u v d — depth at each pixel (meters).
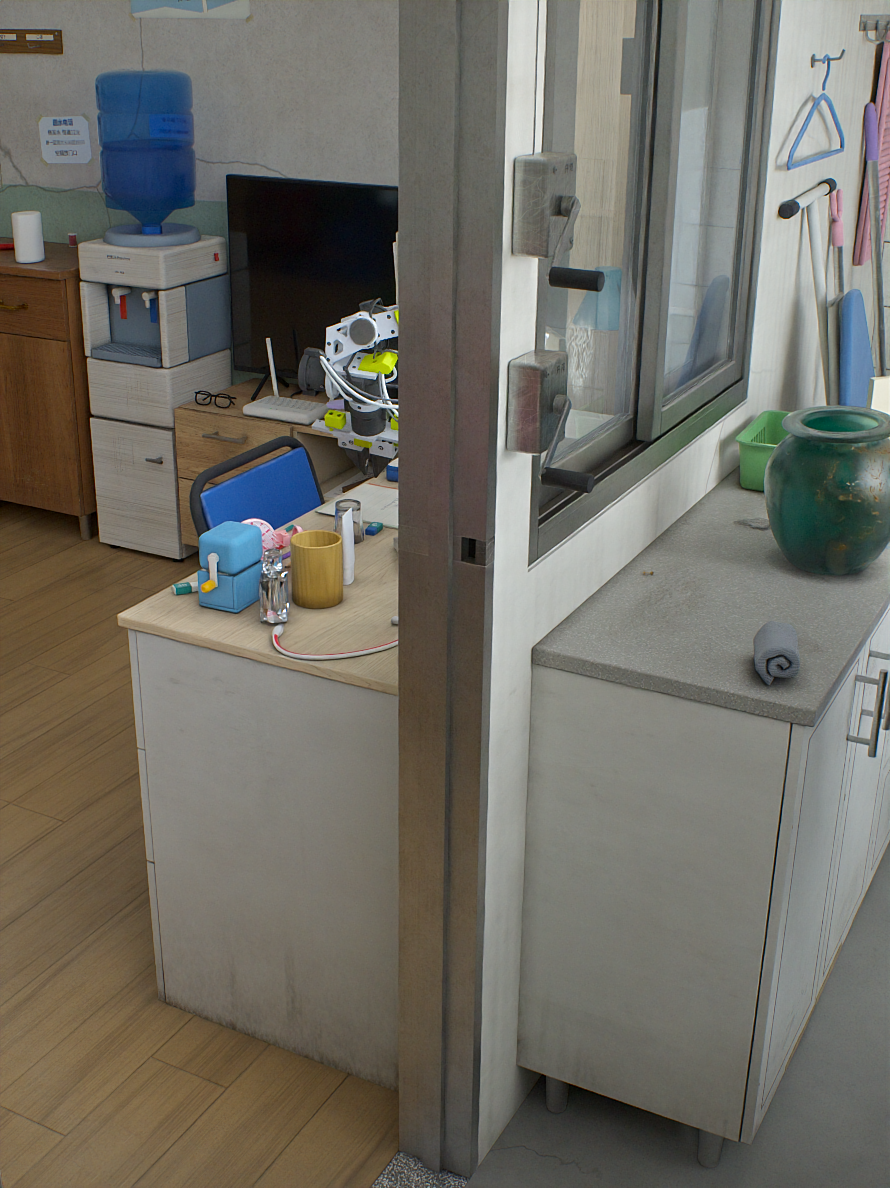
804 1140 2.190
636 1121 2.226
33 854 2.893
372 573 2.373
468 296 1.631
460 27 1.527
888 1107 2.256
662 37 2.008
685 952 1.980
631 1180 2.113
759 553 2.255
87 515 4.505
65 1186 2.085
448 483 1.712
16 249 4.246
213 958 2.375
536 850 2.040
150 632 2.185
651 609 2.045
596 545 2.075
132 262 4.043
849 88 2.908
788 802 1.829
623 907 2.003
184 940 2.394
